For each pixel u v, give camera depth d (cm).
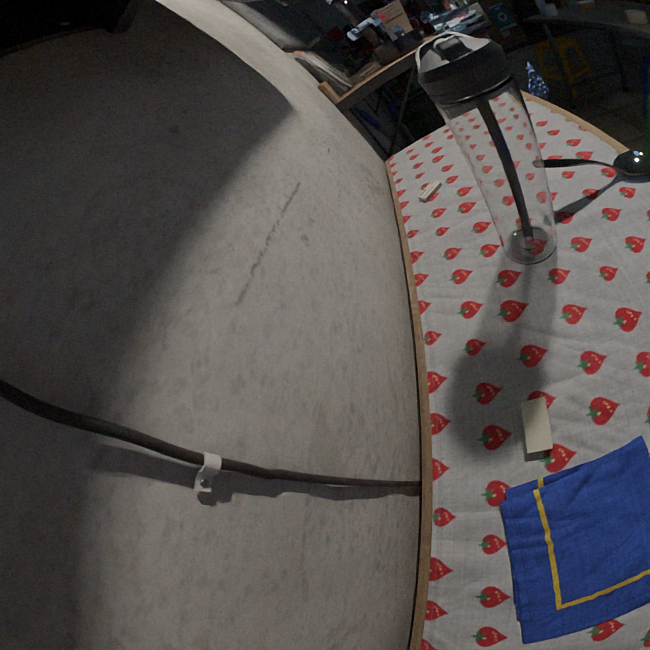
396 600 16.1
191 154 15.6
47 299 7.1
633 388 12.5
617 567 6.2
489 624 10.4
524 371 21.2
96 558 5.0
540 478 15.5
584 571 8.2
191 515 9.1
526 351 21.8
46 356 6.6
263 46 35.9
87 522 5.6
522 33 152.0
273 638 8.0
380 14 39.3
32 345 6.2
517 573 12.0
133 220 11.3
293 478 13.7
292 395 16.6
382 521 18.8
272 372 16.0
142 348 10.3
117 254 10.3
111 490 7.0
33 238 6.7
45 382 6.3
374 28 38.5
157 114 13.6
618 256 16.8
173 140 14.5
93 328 8.7
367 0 422.6
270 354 16.3
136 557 6.3
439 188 42.1
